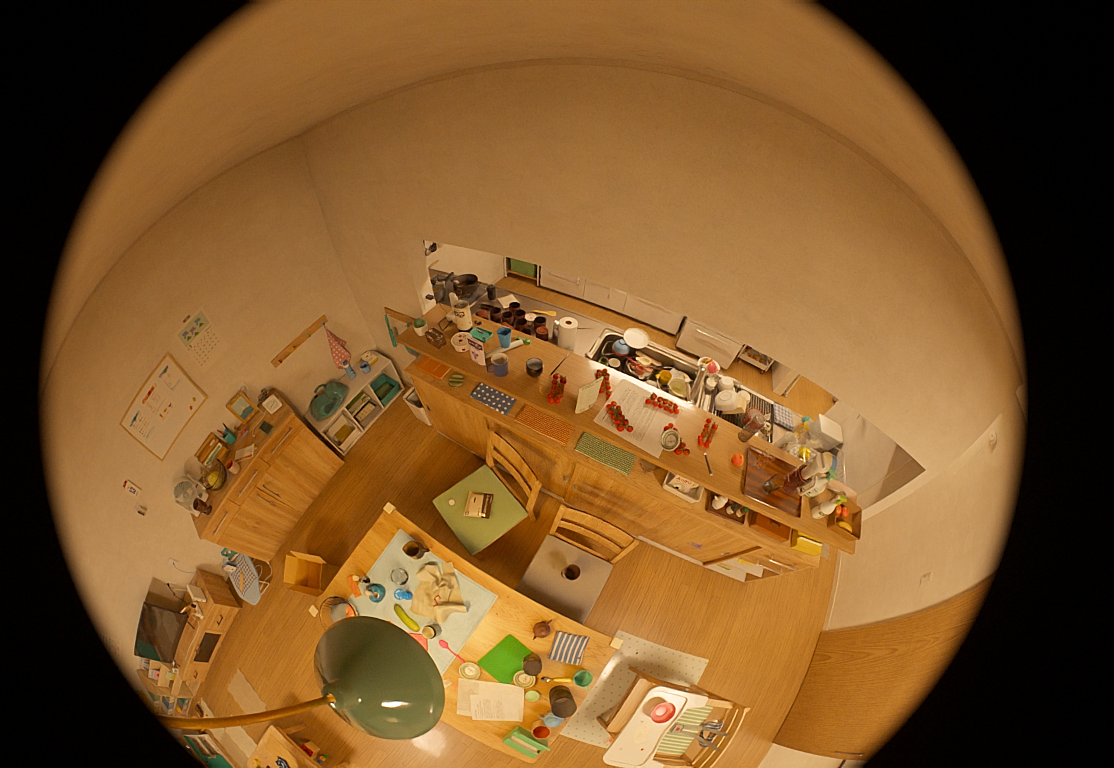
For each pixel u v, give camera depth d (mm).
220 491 1200
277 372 1710
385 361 2431
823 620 1287
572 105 567
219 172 621
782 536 1097
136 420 655
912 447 532
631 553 1915
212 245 875
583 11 152
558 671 968
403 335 1650
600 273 987
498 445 1649
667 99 441
